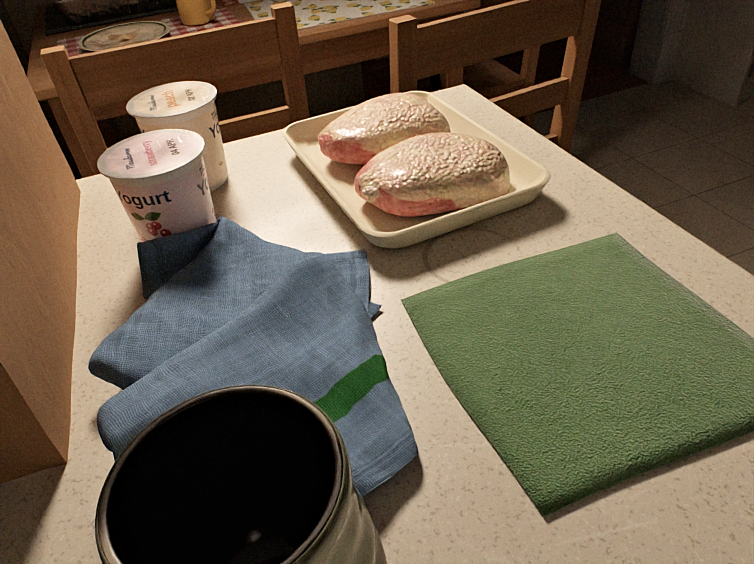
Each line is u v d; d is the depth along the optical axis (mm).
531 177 460
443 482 281
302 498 246
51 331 339
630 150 2320
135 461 186
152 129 464
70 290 405
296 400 194
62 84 882
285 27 953
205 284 385
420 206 428
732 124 2410
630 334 340
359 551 186
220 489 230
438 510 270
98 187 532
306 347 329
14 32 1725
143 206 398
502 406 309
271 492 243
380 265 412
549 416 301
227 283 388
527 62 1778
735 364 317
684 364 320
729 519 256
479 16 882
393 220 446
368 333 339
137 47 893
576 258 396
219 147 499
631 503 265
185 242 410
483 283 384
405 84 890
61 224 433
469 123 523
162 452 196
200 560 238
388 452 285
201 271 395
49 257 382
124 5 1517
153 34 1369
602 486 270
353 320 343
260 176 523
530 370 326
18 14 1739
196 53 930
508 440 293
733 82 2492
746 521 255
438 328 356
